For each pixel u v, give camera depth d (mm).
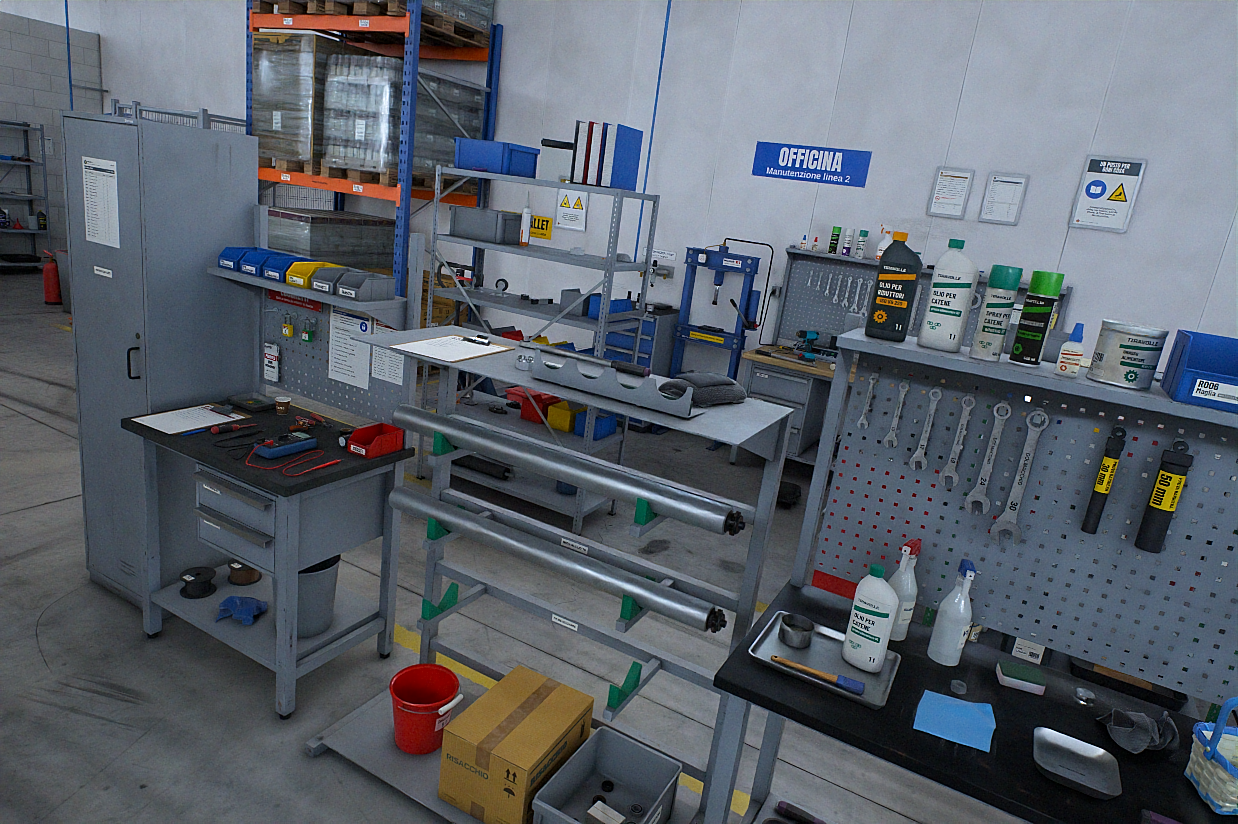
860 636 1754
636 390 1881
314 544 2588
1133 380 1544
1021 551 1858
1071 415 1758
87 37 9708
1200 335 1593
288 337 3003
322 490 2510
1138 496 1722
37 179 9601
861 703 1637
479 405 4705
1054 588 1837
